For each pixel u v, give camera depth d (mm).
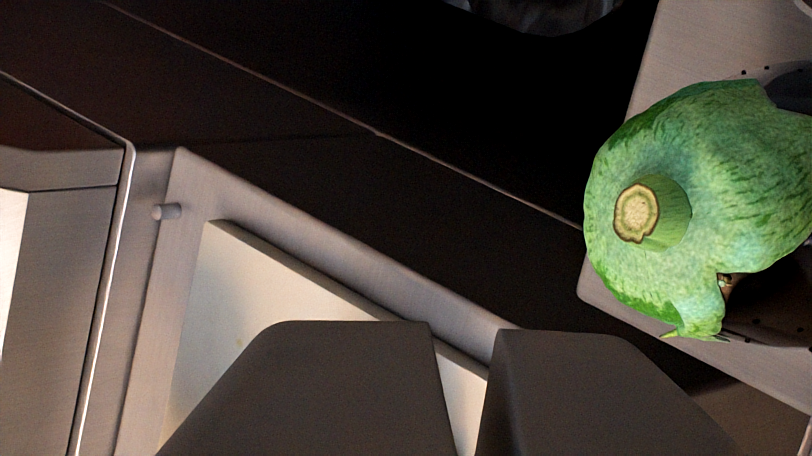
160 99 830
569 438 135
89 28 944
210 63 933
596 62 1245
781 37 537
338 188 755
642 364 147
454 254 702
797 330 436
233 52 975
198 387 740
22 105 767
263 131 819
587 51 1283
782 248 399
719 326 418
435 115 945
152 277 777
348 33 1117
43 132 734
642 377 145
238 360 144
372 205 742
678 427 138
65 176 723
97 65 866
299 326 148
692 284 403
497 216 774
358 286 687
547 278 701
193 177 752
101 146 735
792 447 710
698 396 617
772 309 416
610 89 1153
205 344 734
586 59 1247
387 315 667
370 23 1173
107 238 761
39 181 713
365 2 1252
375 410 136
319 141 827
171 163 764
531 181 853
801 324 432
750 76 443
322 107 897
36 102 778
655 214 391
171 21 1016
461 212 766
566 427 137
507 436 142
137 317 787
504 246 731
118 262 763
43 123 747
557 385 142
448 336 655
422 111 946
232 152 770
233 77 914
